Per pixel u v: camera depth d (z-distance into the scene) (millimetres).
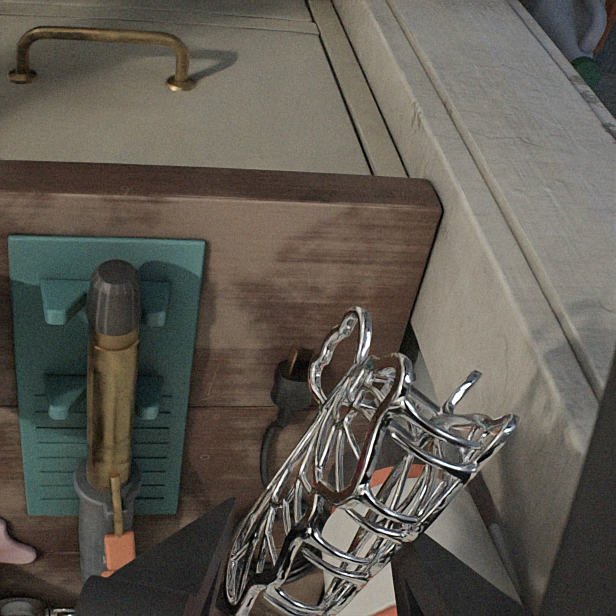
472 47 600
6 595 654
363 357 219
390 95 579
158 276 473
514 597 363
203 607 206
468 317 452
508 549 400
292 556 206
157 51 606
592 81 1139
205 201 453
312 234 477
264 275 490
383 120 592
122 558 535
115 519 523
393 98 573
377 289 510
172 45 553
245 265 483
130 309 435
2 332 486
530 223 446
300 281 497
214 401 549
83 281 464
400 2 639
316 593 717
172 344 507
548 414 368
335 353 538
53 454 551
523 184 474
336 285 503
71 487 573
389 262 499
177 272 474
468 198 463
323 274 496
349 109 591
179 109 551
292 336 523
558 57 629
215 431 567
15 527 600
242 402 553
